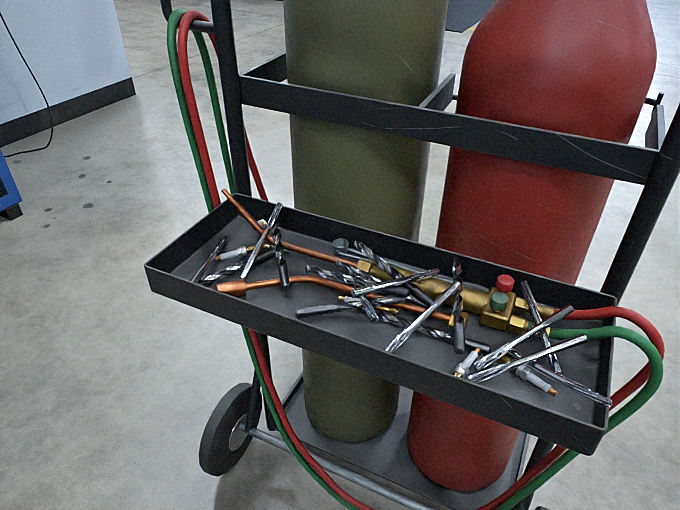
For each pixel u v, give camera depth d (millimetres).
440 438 981
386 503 1081
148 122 2661
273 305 654
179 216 1954
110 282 1642
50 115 2345
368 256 673
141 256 1753
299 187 811
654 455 1176
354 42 626
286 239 770
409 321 617
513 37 565
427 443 1022
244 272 686
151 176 2202
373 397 1059
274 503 1079
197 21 672
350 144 708
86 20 2588
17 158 2323
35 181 2157
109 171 2234
